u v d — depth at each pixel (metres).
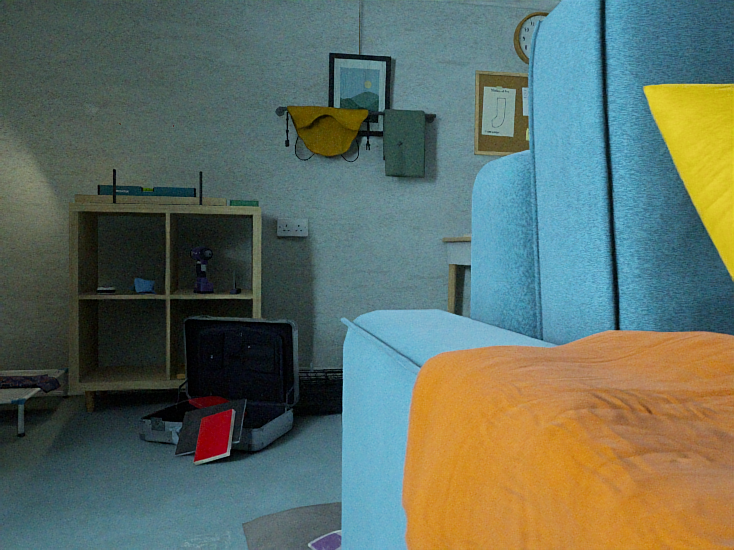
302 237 3.247
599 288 0.589
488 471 0.304
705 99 0.463
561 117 0.658
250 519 1.678
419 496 0.366
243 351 2.547
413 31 3.310
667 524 0.186
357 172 3.285
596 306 0.594
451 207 3.380
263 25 3.175
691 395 0.312
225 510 1.735
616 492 0.211
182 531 1.605
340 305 3.294
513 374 0.365
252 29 3.166
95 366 2.993
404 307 3.355
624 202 0.576
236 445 2.221
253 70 3.174
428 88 3.335
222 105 3.154
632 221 0.573
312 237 3.256
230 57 3.152
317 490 1.883
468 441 0.328
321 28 3.226
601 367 0.384
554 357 0.398
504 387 0.344
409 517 0.379
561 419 0.277
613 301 0.567
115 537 1.569
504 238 0.788
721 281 0.569
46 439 2.360
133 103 3.080
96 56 3.043
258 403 2.538
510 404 0.318
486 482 0.303
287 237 3.233
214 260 3.174
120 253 3.094
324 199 3.260
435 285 3.380
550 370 0.371
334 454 2.214
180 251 3.143
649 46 0.589
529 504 0.275
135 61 3.075
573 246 0.634
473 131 3.387
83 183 3.053
